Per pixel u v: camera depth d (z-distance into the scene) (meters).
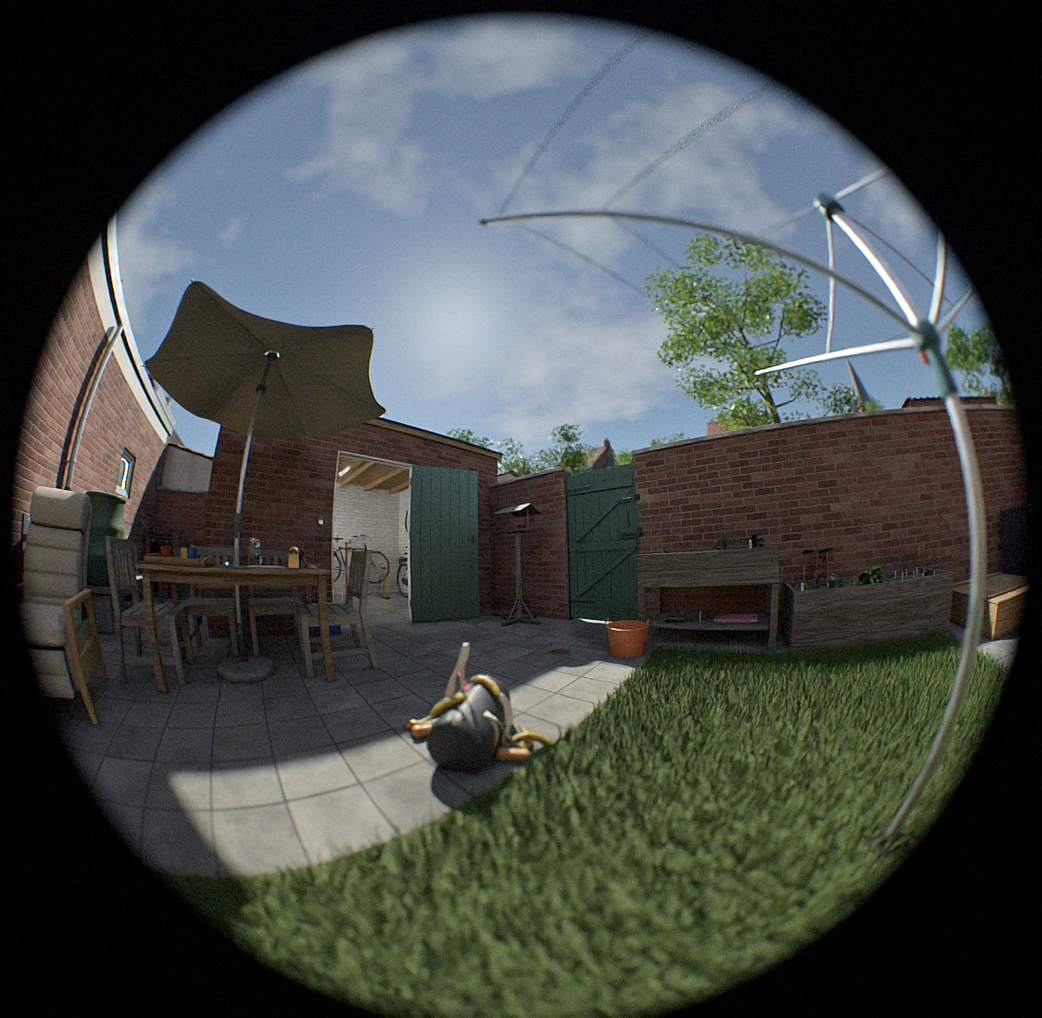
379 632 2.889
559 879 0.379
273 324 0.991
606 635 2.777
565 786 0.778
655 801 0.609
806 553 1.786
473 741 0.865
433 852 0.460
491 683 1.197
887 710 0.439
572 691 1.590
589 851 0.469
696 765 0.752
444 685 1.689
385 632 2.910
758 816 0.399
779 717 0.849
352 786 0.674
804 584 1.574
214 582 1.075
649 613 2.924
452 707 1.006
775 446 2.134
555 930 0.215
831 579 1.506
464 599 3.786
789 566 2.013
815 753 0.522
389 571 6.491
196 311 0.672
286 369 1.747
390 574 6.500
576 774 0.841
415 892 0.305
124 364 0.861
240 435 2.066
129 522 1.691
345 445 3.008
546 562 3.879
